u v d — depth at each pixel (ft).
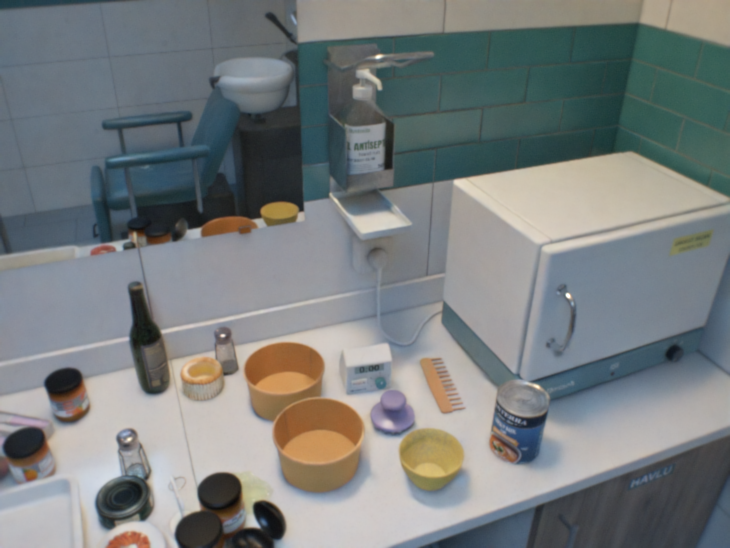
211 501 2.953
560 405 3.909
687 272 3.799
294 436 3.624
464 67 4.025
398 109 4.002
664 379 4.120
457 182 3.968
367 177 3.800
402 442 3.368
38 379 3.962
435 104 4.080
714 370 4.198
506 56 4.094
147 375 3.862
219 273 4.110
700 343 4.348
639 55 4.393
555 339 3.583
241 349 4.360
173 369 4.171
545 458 3.541
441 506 3.259
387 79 3.882
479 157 4.405
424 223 4.511
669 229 3.531
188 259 3.981
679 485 4.050
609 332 3.770
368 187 3.836
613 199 3.775
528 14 4.003
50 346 3.923
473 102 4.174
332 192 4.116
